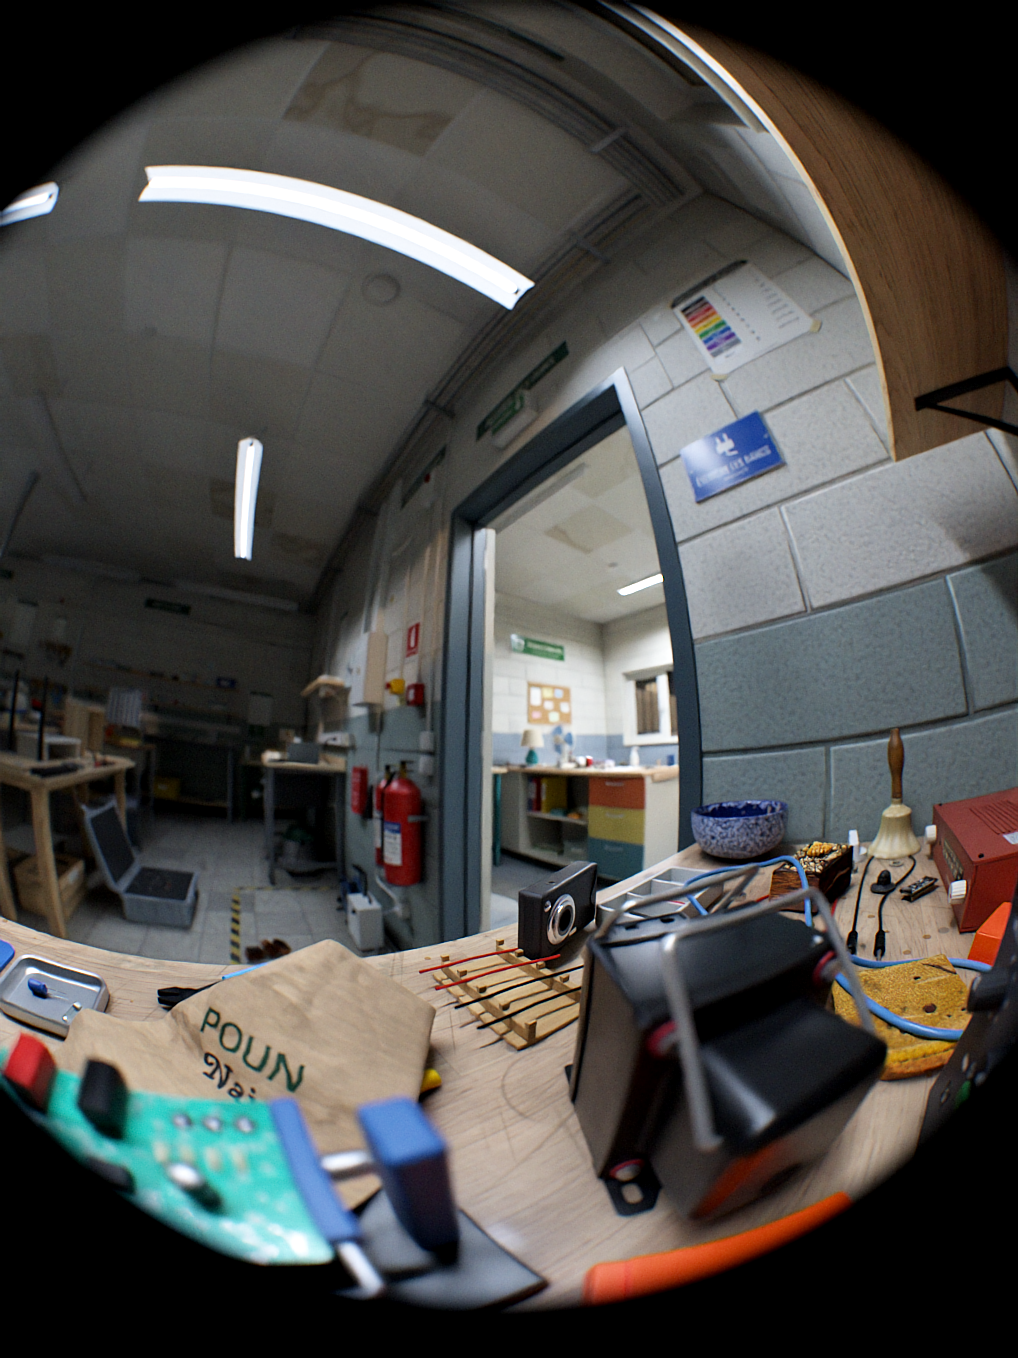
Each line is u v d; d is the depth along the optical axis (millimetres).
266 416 1751
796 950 70
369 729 2153
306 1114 54
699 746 598
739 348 559
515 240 910
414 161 525
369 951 1418
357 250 896
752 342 528
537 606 4798
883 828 260
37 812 620
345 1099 65
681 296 681
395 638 1988
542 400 1192
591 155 484
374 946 1440
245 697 4210
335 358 1459
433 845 1333
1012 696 152
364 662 2009
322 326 1252
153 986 101
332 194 499
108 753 2892
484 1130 69
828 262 300
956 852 111
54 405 915
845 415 387
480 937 275
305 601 4691
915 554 309
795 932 81
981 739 193
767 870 339
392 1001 128
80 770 1018
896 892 162
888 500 342
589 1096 72
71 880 780
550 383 1165
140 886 1116
